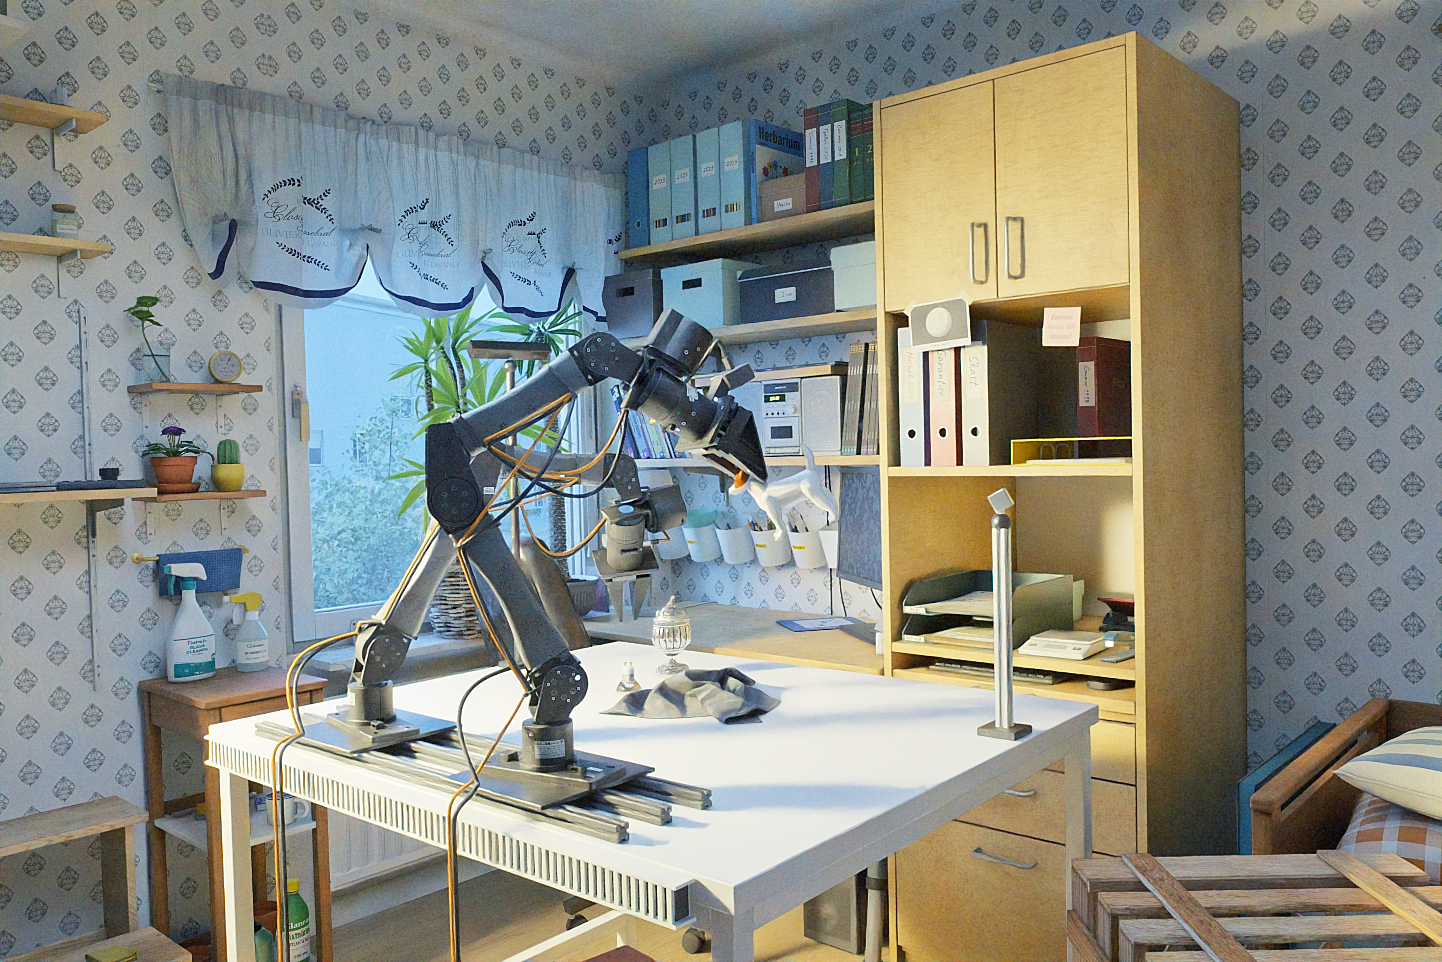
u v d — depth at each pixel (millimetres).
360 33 2987
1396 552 2396
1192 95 2337
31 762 2401
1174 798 2259
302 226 2794
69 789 2457
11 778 2372
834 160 3023
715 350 3646
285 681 2500
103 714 2509
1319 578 2500
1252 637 2601
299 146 2792
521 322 3297
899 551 2557
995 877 2374
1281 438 2543
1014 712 1753
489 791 1321
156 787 2545
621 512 1820
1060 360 2884
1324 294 2472
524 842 1242
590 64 3569
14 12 2374
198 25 2666
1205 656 2395
